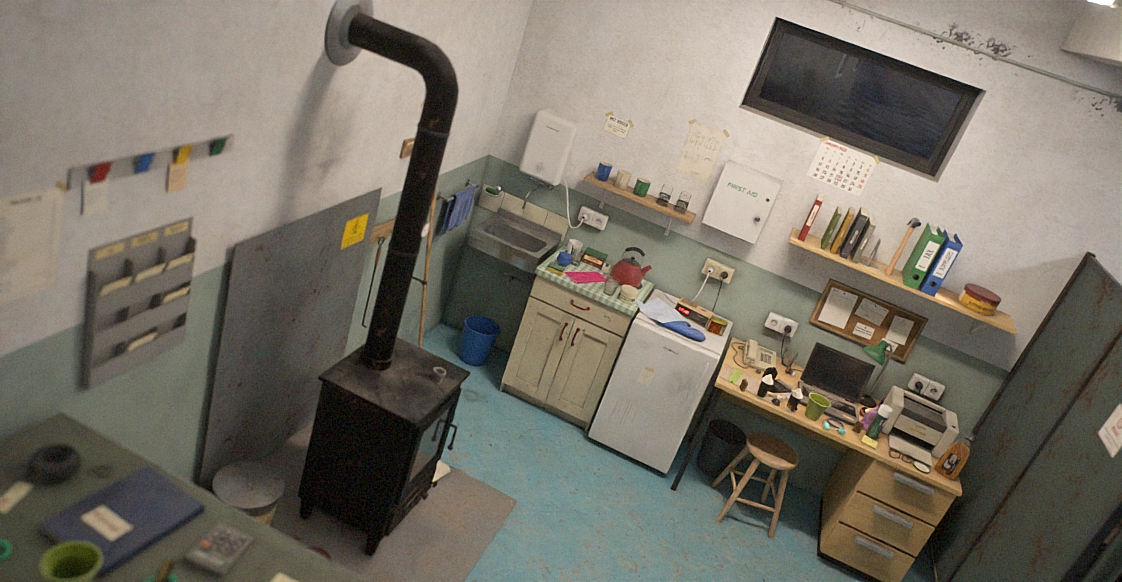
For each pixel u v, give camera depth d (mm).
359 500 3377
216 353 3061
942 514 4070
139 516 2087
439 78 2871
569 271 4651
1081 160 3956
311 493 3453
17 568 1885
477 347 5014
